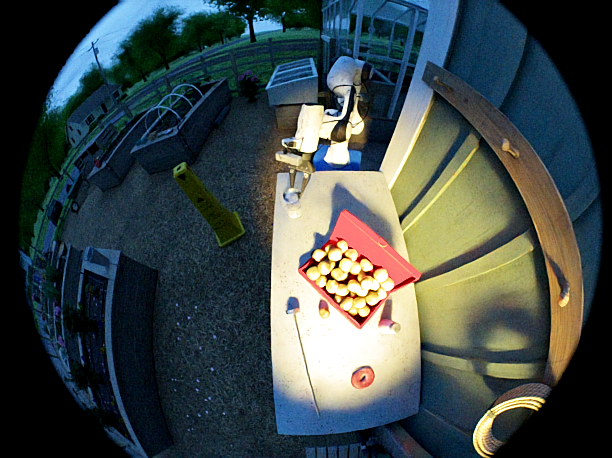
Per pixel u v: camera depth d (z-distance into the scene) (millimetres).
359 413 406
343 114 572
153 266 1514
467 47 177
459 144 378
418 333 550
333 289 566
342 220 600
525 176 159
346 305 546
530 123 116
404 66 1284
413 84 487
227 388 1011
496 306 248
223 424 789
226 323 1306
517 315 171
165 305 1328
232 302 1397
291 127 2510
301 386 476
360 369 496
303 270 667
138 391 580
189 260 1567
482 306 298
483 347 246
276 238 753
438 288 517
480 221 337
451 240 464
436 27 215
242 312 1360
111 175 1938
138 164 2437
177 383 944
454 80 276
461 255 414
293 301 633
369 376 470
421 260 644
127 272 1037
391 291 580
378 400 429
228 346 1209
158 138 1733
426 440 226
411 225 725
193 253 1603
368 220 789
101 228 1749
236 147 2351
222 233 1538
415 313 590
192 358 1112
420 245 654
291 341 562
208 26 18730
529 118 113
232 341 1233
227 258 1587
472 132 301
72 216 1958
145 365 868
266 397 1000
